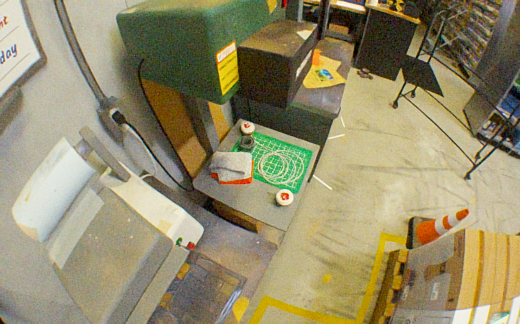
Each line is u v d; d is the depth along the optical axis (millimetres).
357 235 1164
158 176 742
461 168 1478
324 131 989
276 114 1052
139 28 333
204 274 413
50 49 238
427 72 2795
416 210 1247
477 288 314
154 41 341
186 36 300
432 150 1661
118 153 524
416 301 551
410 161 1582
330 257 1069
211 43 296
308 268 1024
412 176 1470
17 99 181
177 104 687
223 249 470
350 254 1073
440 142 1732
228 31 319
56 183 203
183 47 321
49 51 238
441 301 401
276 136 997
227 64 353
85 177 265
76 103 349
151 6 323
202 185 796
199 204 1153
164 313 309
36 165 247
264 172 850
